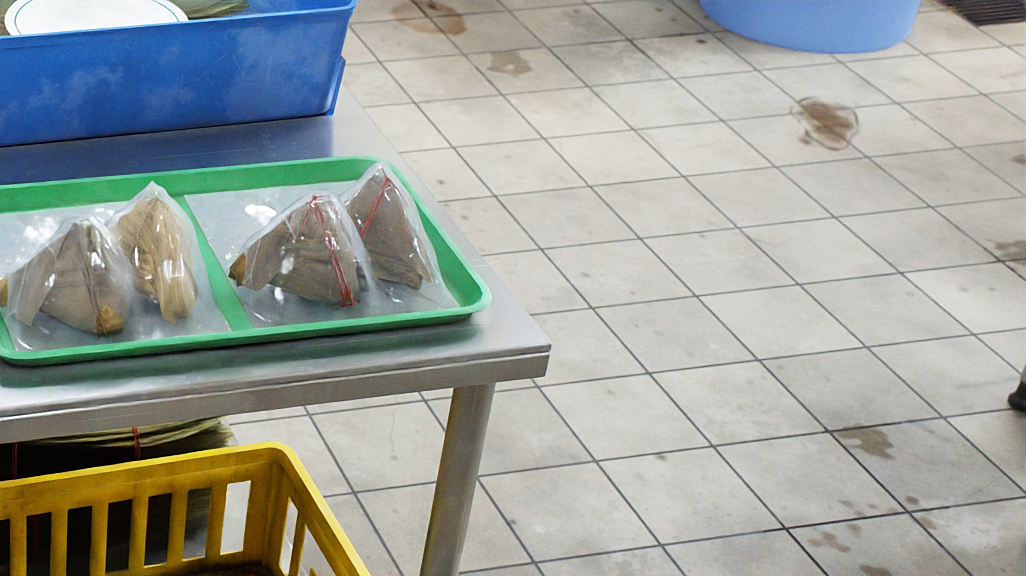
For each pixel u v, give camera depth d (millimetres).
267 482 2219
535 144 3704
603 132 3756
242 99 1964
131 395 1567
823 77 3995
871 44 4095
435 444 2858
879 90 3948
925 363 3092
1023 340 3159
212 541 2247
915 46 4136
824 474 2830
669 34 4163
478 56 4042
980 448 2900
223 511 2225
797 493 2789
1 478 2264
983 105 3899
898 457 2873
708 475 2817
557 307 3199
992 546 2704
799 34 4086
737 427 2923
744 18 4146
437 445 2856
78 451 2212
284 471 2194
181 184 1847
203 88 1942
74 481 2133
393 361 1619
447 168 3610
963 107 3889
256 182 1864
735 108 3862
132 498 2173
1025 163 3689
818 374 3054
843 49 4088
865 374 3059
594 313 3187
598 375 3030
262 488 2223
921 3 4334
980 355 3117
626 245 3383
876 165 3668
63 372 1586
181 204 1832
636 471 2819
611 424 2918
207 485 2195
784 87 3950
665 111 3842
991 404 3000
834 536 2708
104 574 2226
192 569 2263
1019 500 2796
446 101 3854
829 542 2696
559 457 2841
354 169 1885
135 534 2205
